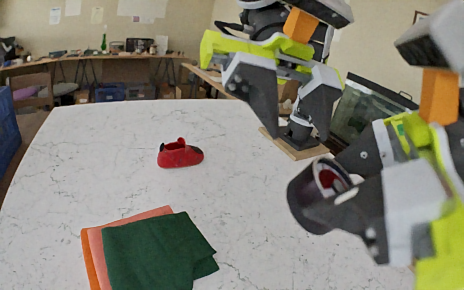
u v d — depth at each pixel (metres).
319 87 0.195
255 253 0.298
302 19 0.161
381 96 1.064
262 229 0.347
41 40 1.890
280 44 0.179
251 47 0.177
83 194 0.302
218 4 3.102
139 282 0.193
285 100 1.541
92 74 2.801
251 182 0.463
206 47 0.153
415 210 0.053
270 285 0.249
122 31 2.706
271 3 0.182
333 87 0.201
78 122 0.507
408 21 0.850
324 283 0.257
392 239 0.062
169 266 0.229
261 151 0.602
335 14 0.146
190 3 3.026
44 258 0.166
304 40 0.179
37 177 0.281
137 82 2.990
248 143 0.628
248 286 0.243
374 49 1.151
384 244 0.065
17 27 1.439
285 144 0.644
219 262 0.271
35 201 0.236
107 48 2.721
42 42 1.921
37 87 1.996
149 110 0.688
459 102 0.063
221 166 0.493
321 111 0.194
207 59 0.159
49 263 0.165
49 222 0.220
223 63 0.171
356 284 0.253
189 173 0.443
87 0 2.038
